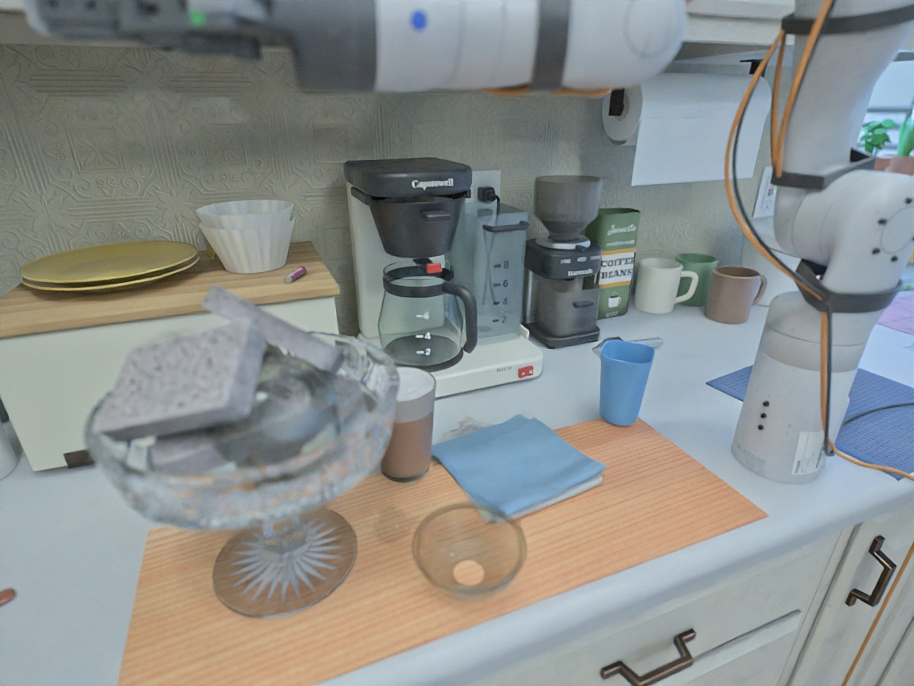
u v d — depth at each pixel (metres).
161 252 0.696
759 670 0.671
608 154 0.998
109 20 0.258
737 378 0.792
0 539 0.508
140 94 0.696
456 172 0.637
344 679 0.381
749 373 0.806
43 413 0.563
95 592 0.451
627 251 0.978
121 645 0.406
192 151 0.744
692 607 0.535
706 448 0.636
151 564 0.474
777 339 0.537
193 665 0.388
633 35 0.314
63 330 0.541
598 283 0.988
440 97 0.841
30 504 0.553
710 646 0.588
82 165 0.703
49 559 0.485
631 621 0.504
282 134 0.778
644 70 0.329
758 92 0.879
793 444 0.555
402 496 0.555
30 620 0.427
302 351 0.392
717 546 0.495
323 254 0.871
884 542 0.656
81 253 0.677
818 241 0.484
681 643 0.535
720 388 0.764
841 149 0.493
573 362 0.853
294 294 0.609
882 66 0.425
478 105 0.869
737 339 0.933
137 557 0.486
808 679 0.754
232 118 0.746
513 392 0.764
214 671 0.383
